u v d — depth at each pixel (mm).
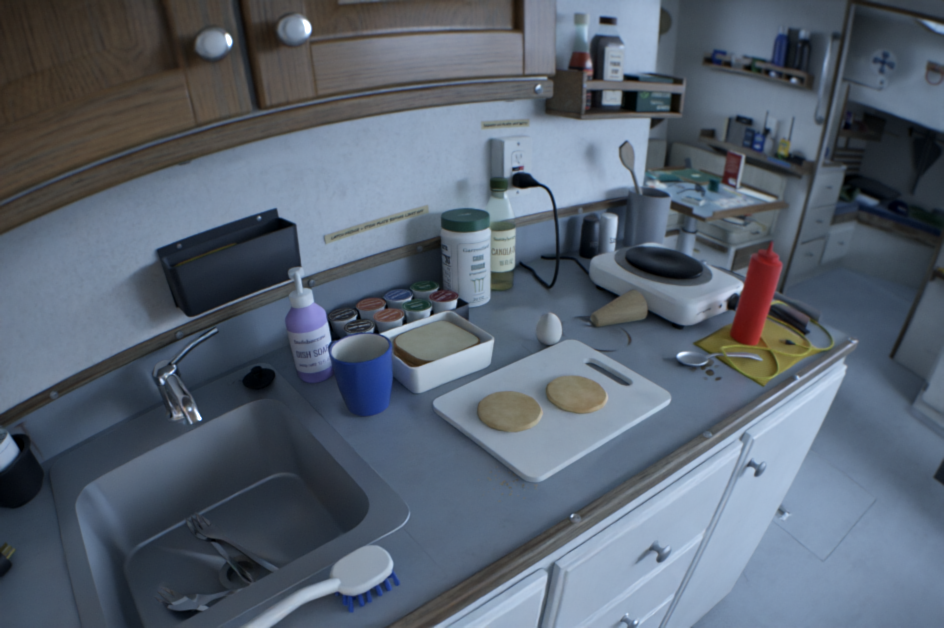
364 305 894
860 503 1787
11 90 275
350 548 616
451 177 867
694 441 685
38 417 737
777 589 1587
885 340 2597
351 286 913
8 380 677
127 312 728
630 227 1094
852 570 1601
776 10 1803
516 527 620
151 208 647
